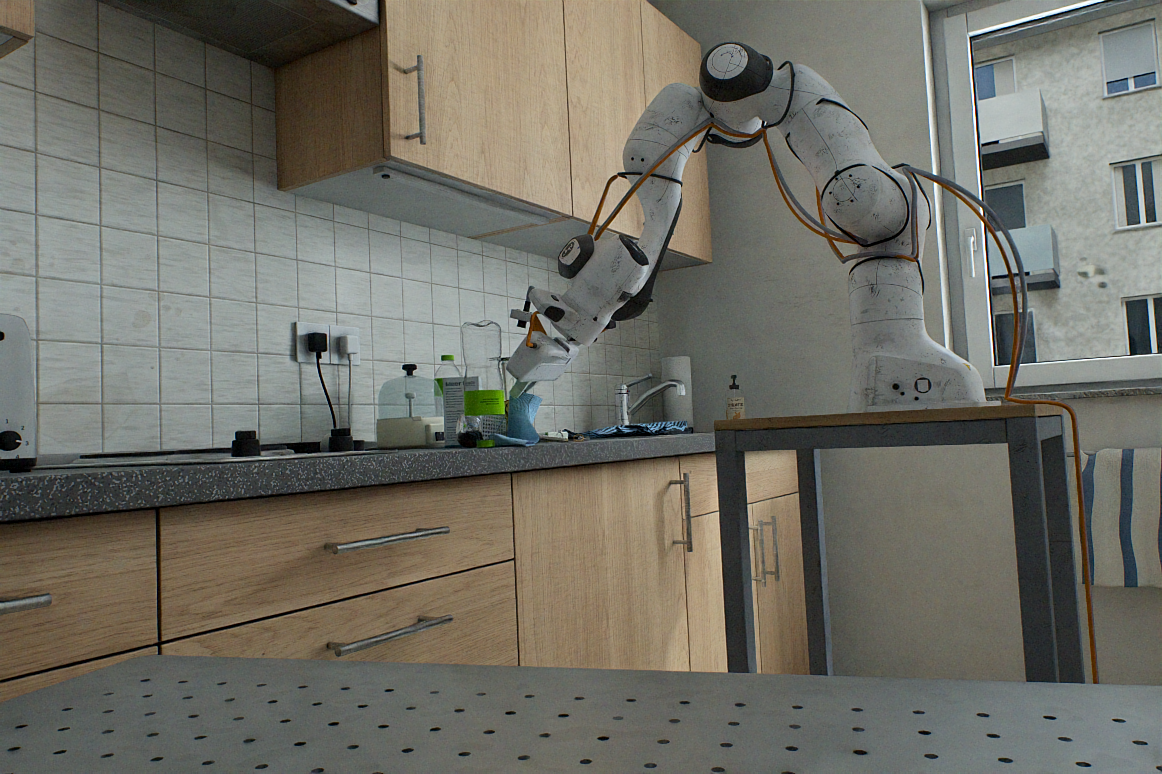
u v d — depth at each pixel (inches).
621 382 112.38
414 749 13.73
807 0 111.44
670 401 113.78
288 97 68.71
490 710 15.52
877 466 104.98
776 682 16.40
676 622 72.57
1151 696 14.61
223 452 44.53
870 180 49.88
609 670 17.77
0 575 30.60
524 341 53.72
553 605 58.15
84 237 56.18
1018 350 48.57
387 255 78.85
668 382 100.93
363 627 44.26
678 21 121.64
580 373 104.37
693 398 118.73
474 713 15.39
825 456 108.50
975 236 103.02
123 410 57.48
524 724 14.68
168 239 61.06
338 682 17.82
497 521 53.86
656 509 71.10
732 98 56.35
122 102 58.98
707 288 118.04
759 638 87.07
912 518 102.60
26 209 53.35
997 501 97.64
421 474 46.42
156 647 35.13
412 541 47.61
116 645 33.80
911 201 52.63
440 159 66.76
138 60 60.16
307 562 41.65
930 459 101.68
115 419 57.00
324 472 40.99
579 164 83.67
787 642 93.39
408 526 47.44
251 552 39.12
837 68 109.05
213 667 19.54
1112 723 13.44
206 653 36.94
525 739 13.95
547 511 58.36
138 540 34.83
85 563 33.05
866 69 107.05
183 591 36.27
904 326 51.52
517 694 16.41
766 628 88.78
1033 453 42.33
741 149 115.88
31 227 53.51
